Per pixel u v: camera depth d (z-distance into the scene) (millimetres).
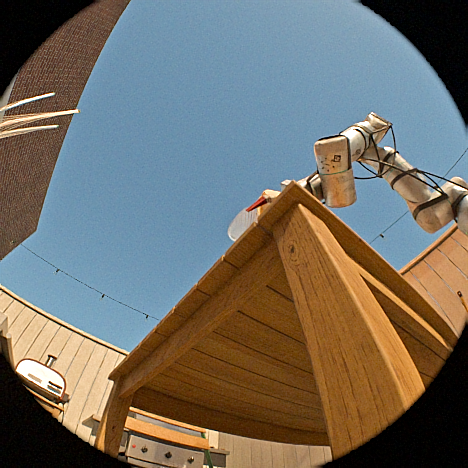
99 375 2171
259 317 474
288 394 671
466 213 557
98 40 3481
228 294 386
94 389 2039
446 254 1554
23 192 4254
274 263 321
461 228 585
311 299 208
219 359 566
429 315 477
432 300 1481
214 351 543
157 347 536
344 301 177
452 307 1318
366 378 128
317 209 345
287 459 1612
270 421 808
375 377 124
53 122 3889
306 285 224
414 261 1750
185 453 1498
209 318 395
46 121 3667
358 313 161
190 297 448
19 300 2129
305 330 193
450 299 1362
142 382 518
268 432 790
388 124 811
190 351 546
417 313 453
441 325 503
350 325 160
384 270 405
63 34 2582
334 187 661
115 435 496
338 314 175
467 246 1418
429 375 670
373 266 400
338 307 179
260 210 1802
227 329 497
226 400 698
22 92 2643
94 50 3591
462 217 572
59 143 4546
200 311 444
